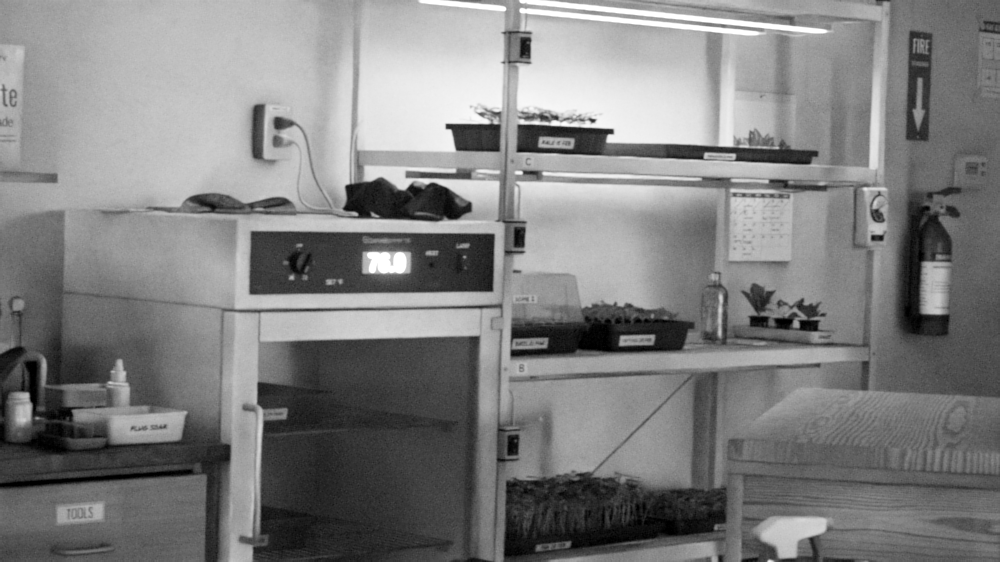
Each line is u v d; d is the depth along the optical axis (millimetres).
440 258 4626
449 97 5455
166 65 4919
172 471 4323
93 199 4815
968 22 6782
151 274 4487
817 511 3826
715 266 6014
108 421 4149
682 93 5986
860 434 3942
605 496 5261
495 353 4743
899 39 6571
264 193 5109
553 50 5672
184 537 4246
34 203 4722
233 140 5045
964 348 6851
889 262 6593
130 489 4162
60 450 4080
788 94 6264
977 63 6822
